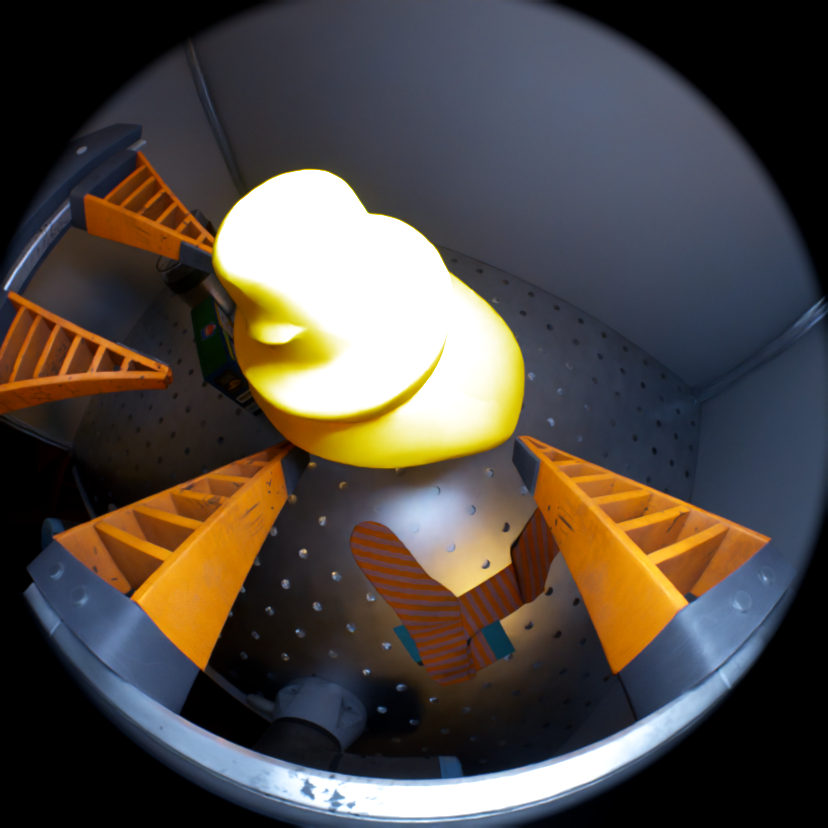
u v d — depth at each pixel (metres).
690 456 0.343
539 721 0.212
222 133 0.364
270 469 0.070
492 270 0.475
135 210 0.059
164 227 0.064
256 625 0.283
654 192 0.194
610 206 0.255
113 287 0.372
